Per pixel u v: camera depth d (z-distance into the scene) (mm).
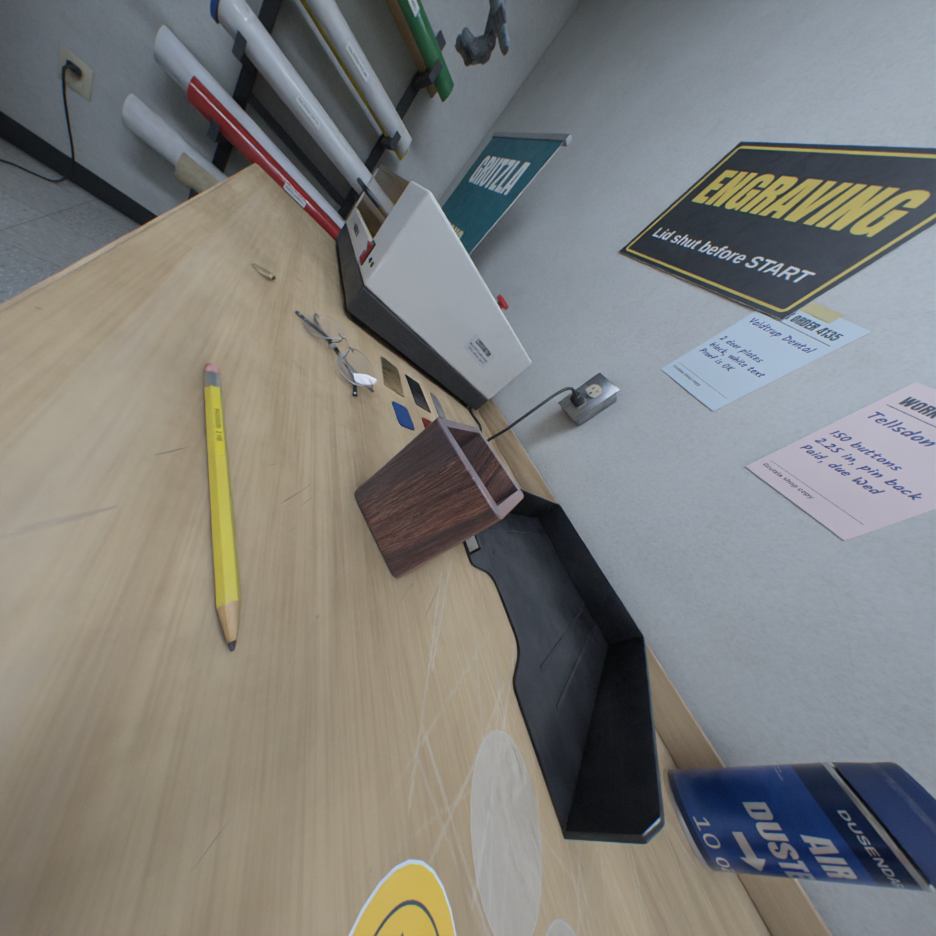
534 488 587
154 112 1024
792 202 460
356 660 124
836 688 302
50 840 57
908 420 323
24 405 91
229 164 1182
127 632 80
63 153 1025
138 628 82
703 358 477
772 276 447
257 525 126
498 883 115
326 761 97
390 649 140
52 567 77
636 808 149
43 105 942
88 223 1027
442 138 1343
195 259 205
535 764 169
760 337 435
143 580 89
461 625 192
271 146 1090
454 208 1048
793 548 351
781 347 416
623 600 450
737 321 462
